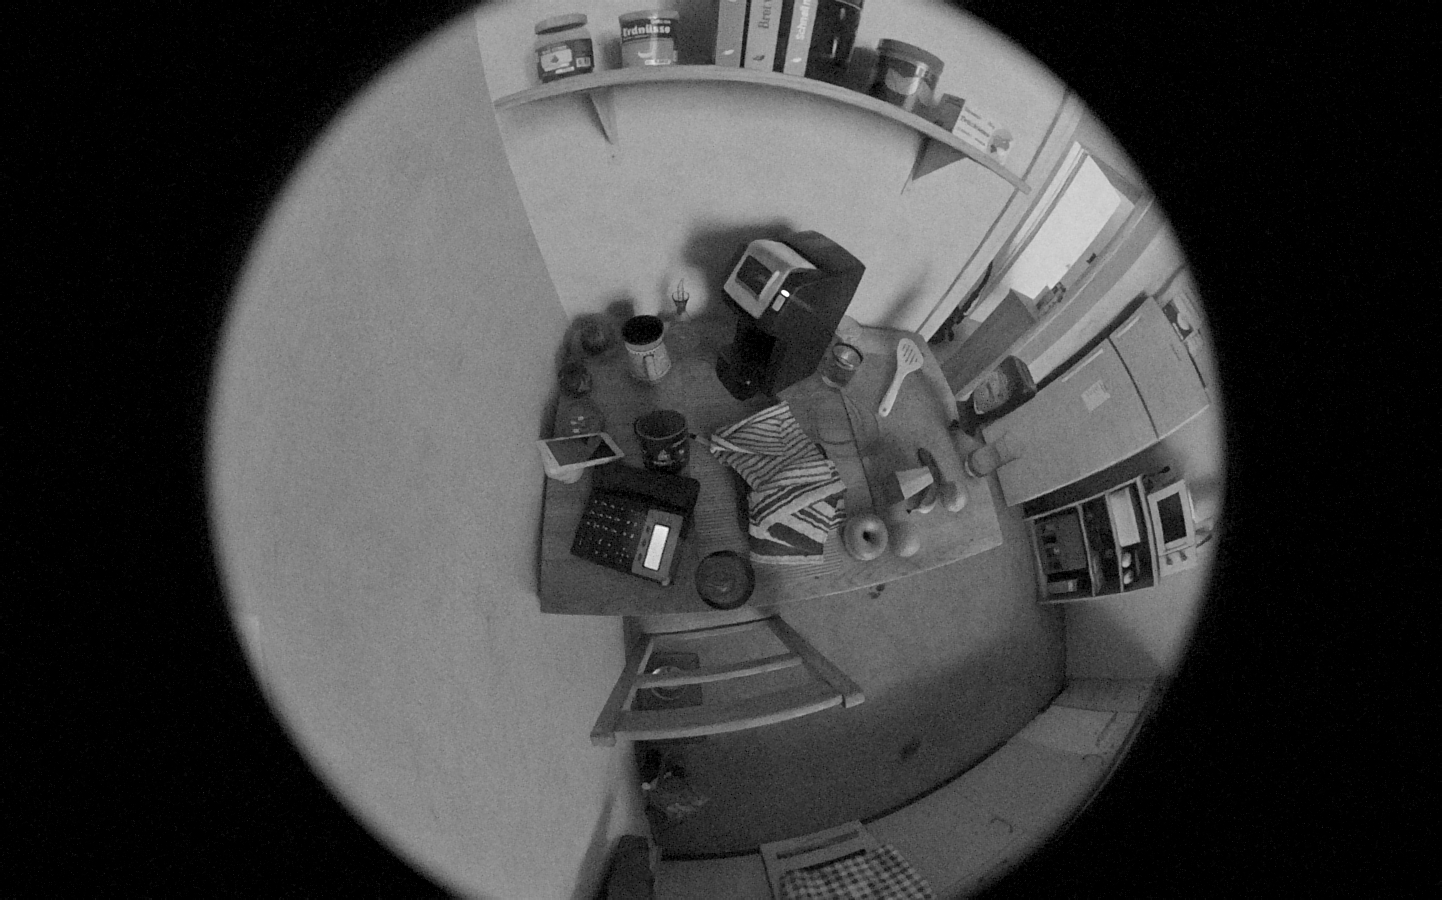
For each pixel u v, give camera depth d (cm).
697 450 59.1
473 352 33.6
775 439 59.2
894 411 66.2
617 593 47.8
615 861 28.4
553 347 61.6
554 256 52.0
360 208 9.4
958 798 53.2
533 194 37.9
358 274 12.4
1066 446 91.7
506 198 33.4
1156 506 41.9
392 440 20.1
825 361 71.3
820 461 55.8
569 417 60.8
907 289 66.2
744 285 41.4
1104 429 67.8
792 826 70.2
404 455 21.8
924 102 16.8
